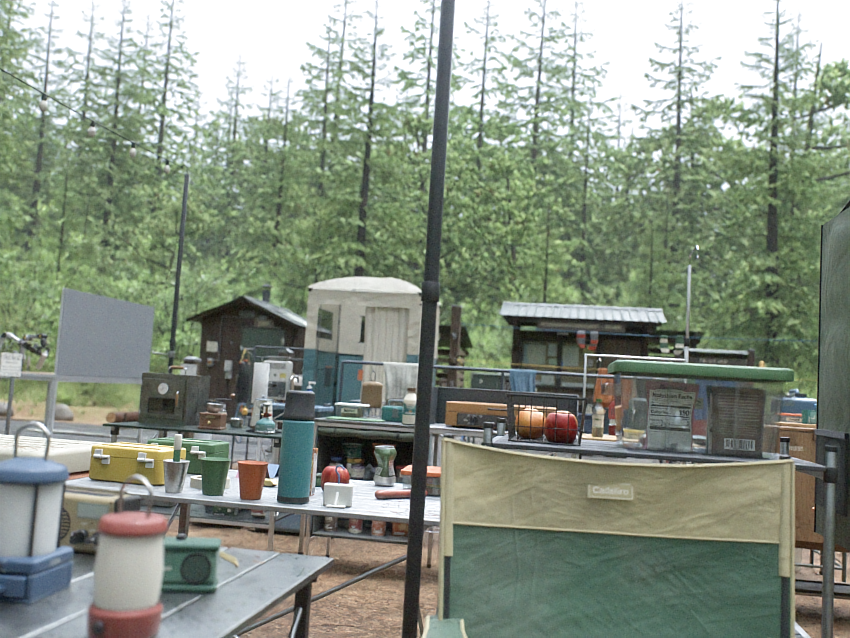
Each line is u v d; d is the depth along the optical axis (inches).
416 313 319.74
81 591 44.88
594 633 57.93
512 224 1082.69
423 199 1165.34
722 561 58.15
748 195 881.60
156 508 179.04
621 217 1534.56
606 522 59.53
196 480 82.41
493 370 206.93
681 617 57.96
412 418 172.86
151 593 37.73
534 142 1492.31
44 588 42.95
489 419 169.82
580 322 560.91
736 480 58.73
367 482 96.27
